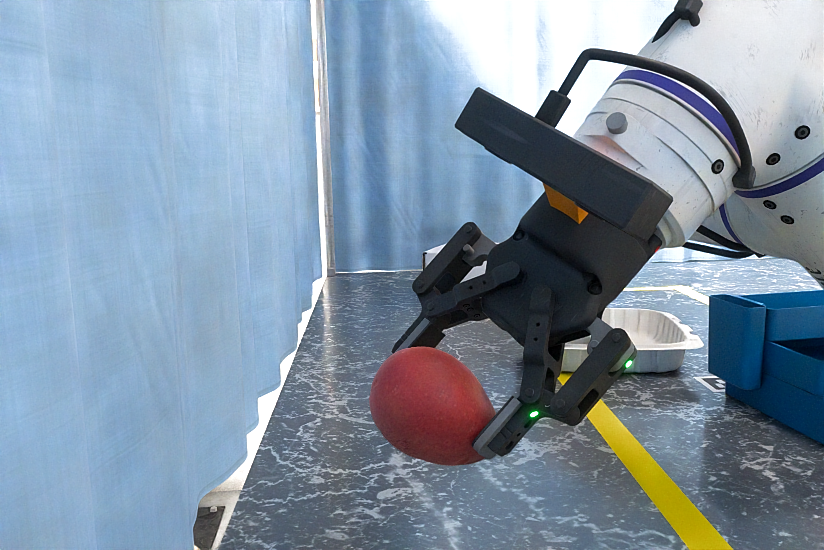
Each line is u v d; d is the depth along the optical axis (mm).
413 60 1711
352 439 738
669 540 536
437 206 1763
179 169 575
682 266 1739
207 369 622
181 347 544
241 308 742
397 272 1750
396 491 623
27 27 277
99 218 387
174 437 478
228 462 657
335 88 1704
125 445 411
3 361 268
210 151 623
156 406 449
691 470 650
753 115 403
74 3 365
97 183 385
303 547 538
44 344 286
